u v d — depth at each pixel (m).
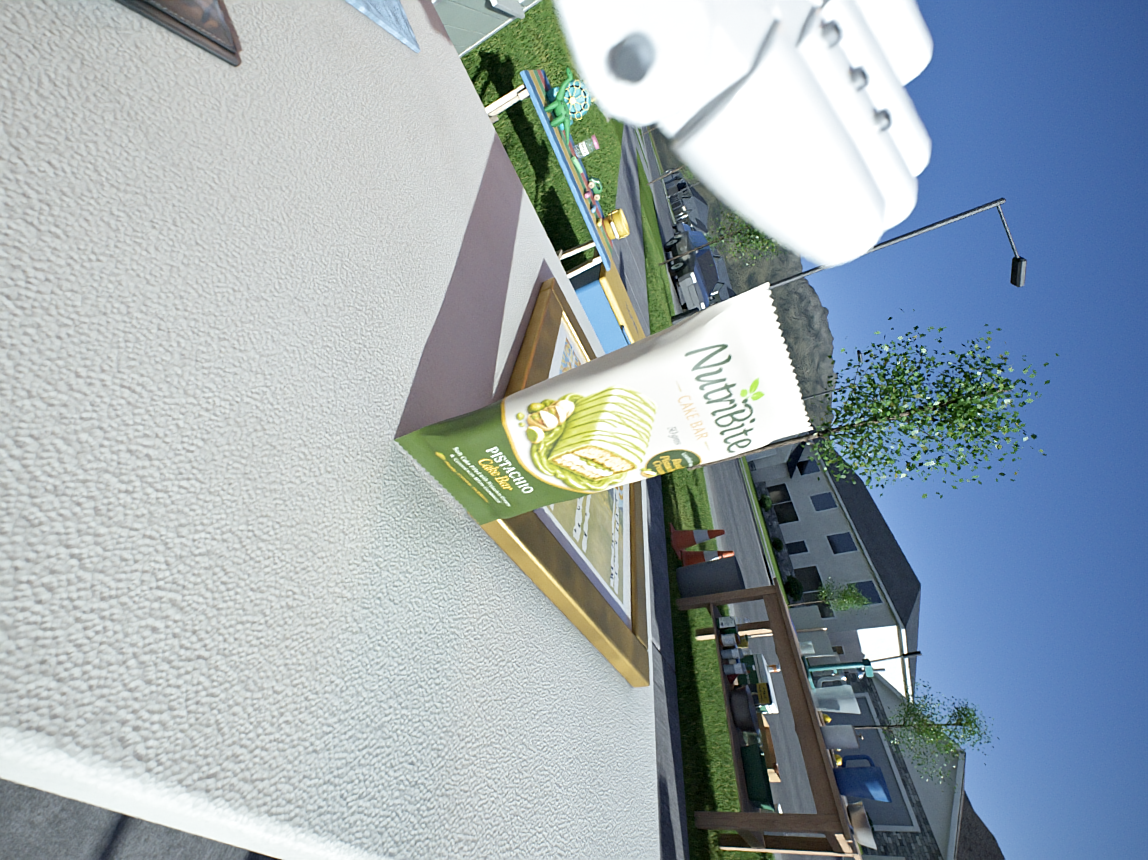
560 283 0.597
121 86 0.162
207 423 0.155
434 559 0.235
